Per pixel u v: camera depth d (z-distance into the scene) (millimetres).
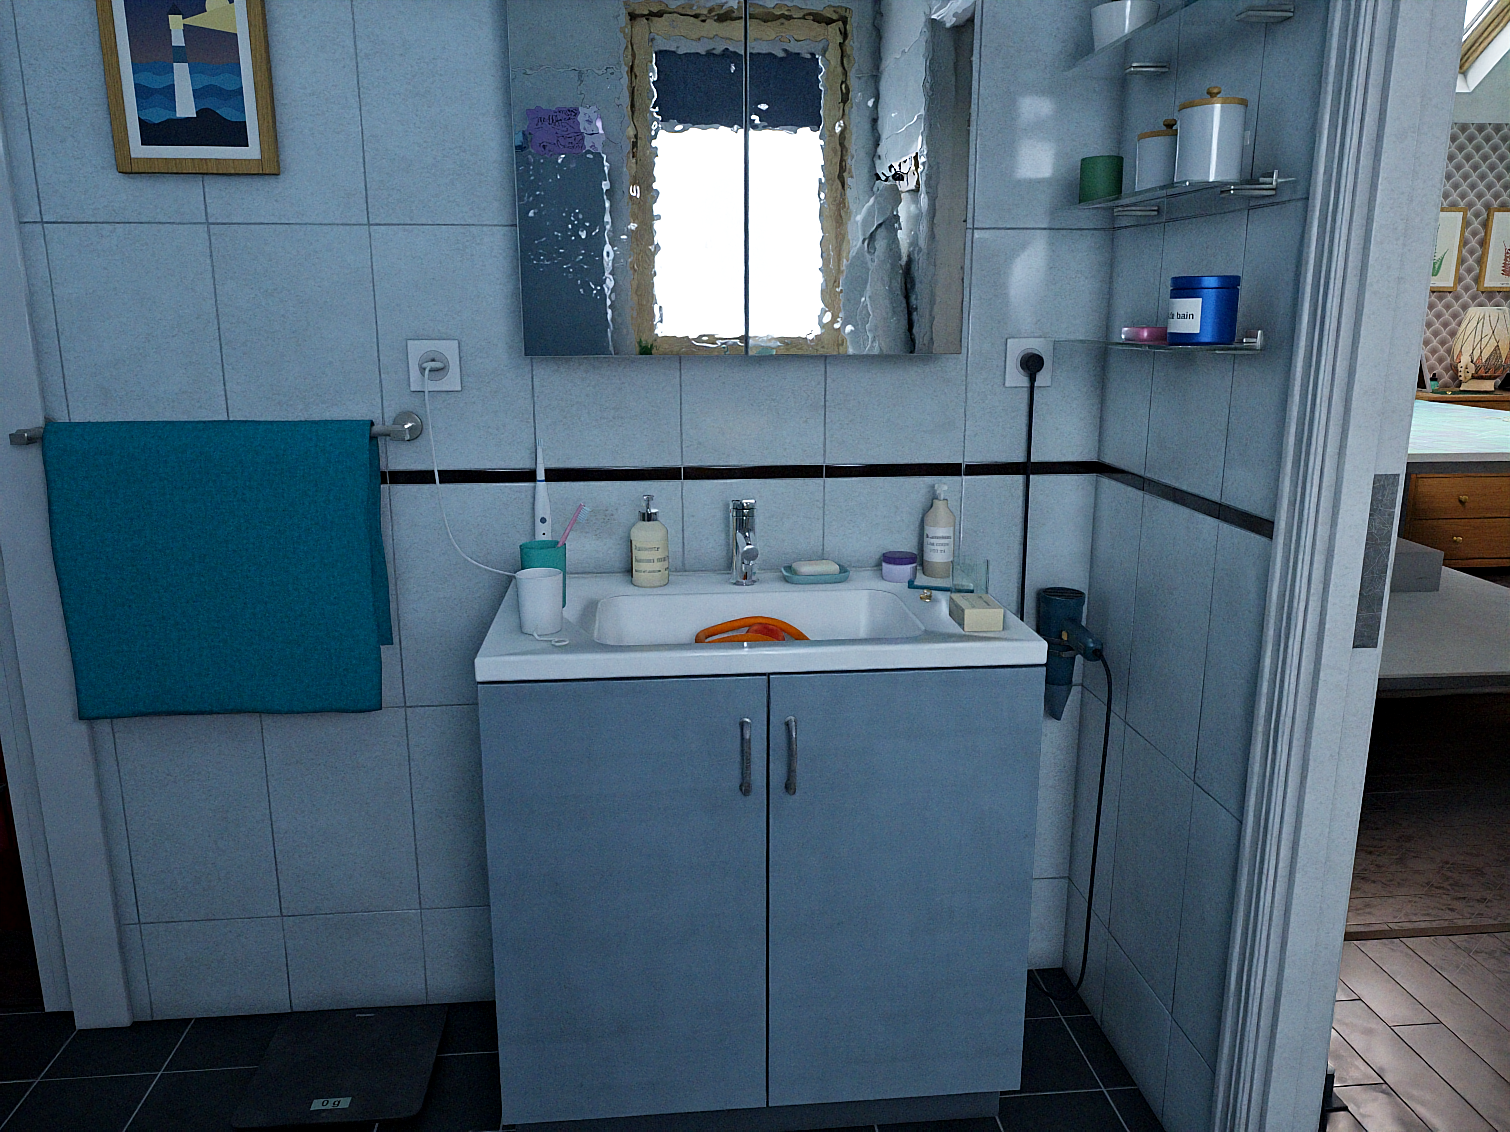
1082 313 1970
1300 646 1414
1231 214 1552
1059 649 2013
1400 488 1378
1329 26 1305
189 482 1795
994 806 1647
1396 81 1245
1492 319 5352
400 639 1986
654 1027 1675
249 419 1874
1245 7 1374
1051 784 2173
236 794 2019
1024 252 1936
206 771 2004
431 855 2082
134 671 1853
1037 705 1617
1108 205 1657
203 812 2021
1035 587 2078
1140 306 1843
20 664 1914
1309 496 1373
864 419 1975
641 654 1544
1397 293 1315
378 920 2101
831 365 1948
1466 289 5651
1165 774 1792
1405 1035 2059
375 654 1891
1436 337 5693
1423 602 4146
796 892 1647
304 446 1800
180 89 1737
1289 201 1416
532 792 1572
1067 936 2234
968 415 1992
